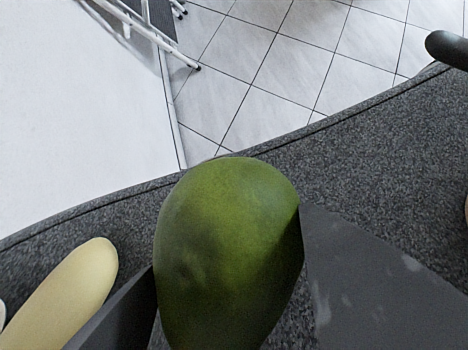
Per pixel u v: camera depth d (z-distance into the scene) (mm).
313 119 1059
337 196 213
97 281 171
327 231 64
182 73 1245
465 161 213
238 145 1036
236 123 1088
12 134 363
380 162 223
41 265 209
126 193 232
